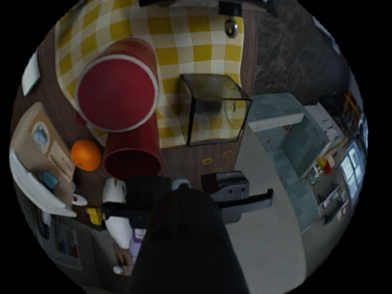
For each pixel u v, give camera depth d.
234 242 0.593
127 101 0.125
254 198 0.135
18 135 0.086
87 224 0.538
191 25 0.157
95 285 0.327
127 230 0.311
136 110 0.134
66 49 0.121
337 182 1.312
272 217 0.641
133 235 0.379
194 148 0.350
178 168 0.396
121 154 0.240
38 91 0.140
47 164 0.165
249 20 0.153
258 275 0.437
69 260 0.299
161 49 0.177
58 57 0.122
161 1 0.063
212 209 0.096
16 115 0.120
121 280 0.449
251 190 0.762
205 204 0.098
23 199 0.184
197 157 0.378
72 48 0.126
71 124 0.222
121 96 0.119
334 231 0.821
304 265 0.359
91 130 0.246
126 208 0.135
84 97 0.107
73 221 0.517
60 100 0.179
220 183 0.135
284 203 0.676
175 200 0.100
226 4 0.066
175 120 0.277
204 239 0.060
